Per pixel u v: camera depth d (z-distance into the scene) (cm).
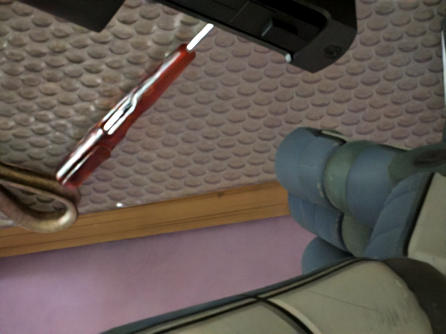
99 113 65.0
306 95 63.9
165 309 72.3
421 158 19.5
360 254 23.1
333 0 47.9
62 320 73.7
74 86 63.4
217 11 47.0
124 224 72.9
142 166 68.5
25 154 67.7
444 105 64.5
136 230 73.3
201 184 69.8
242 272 72.4
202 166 68.5
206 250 73.9
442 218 17.7
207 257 73.6
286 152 22.1
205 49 61.2
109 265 75.0
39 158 68.0
